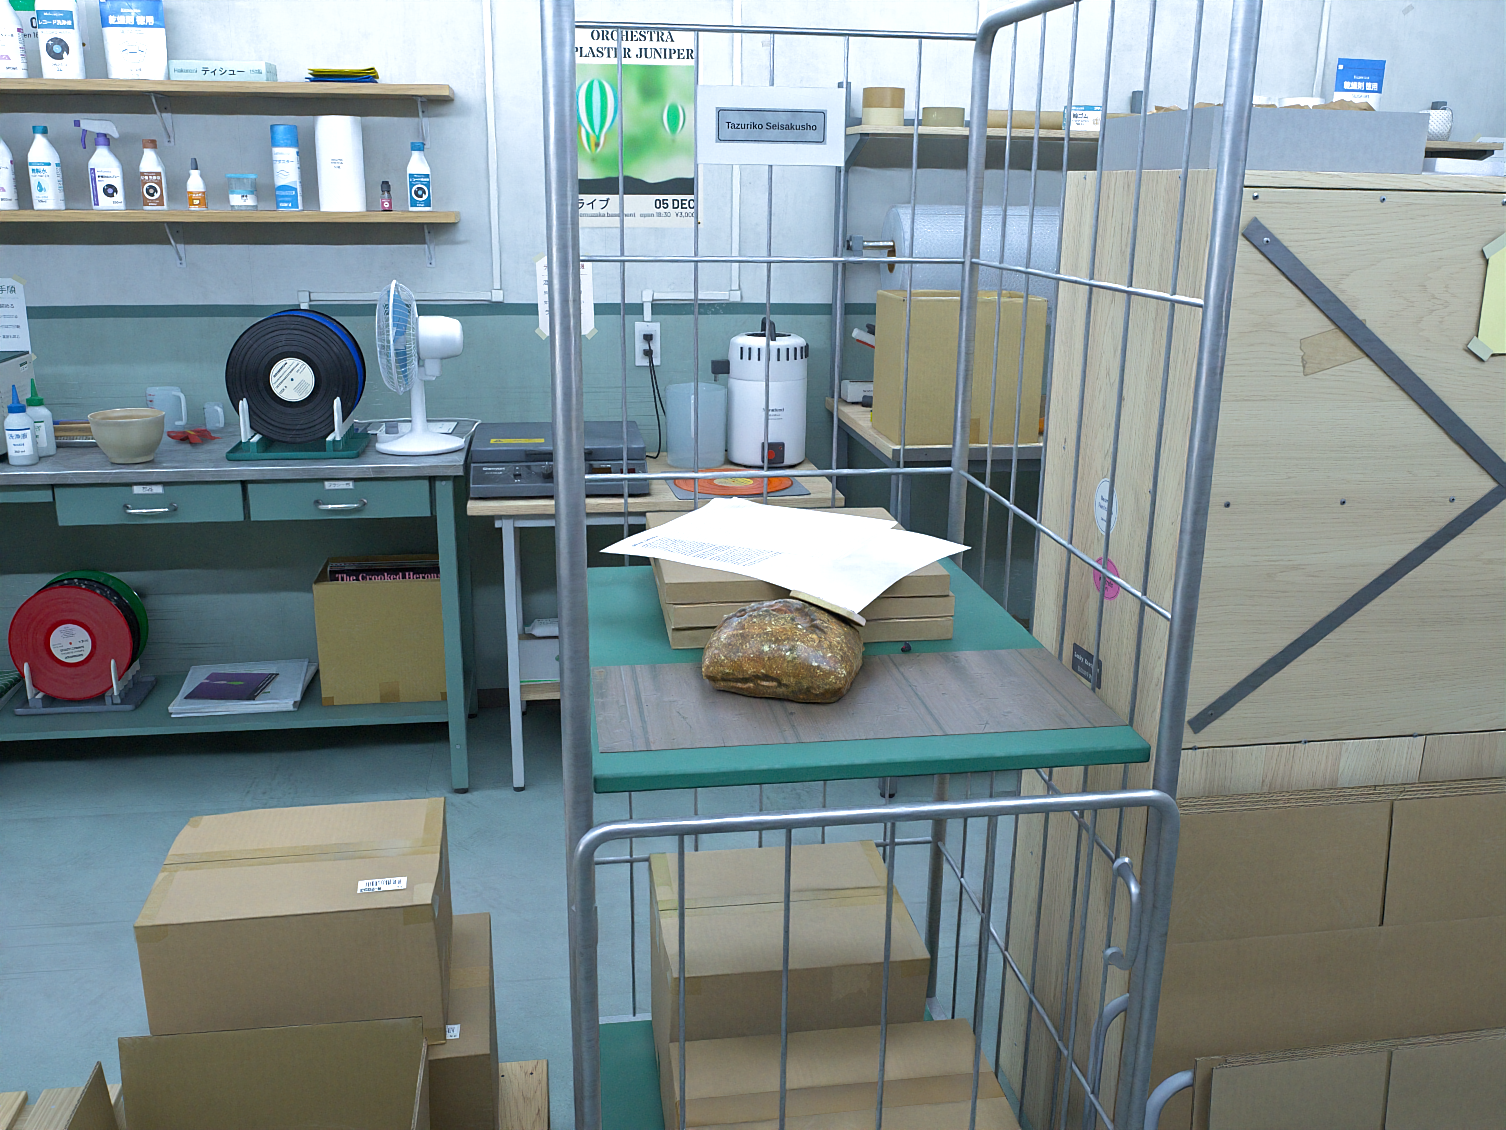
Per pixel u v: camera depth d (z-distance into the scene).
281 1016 1.657
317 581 3.377
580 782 1.198
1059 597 1.973
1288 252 1.517
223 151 3.330
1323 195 1.508
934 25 3.513
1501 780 1.745
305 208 3.399
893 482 3.106
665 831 1.201
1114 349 1.753
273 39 3.276
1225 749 1.696
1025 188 3.673
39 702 3.340
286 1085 1.601
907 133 3.279
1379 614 1.676
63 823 3.124
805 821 1.221
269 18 3.261
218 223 3.376
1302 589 1.648
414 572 3.544
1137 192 1.325
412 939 1.664
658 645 1.564
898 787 3.383
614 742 1.290
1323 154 1.536
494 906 2.800
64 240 3.330
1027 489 3.927
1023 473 3.911
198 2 3.226
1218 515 1.601
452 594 3.164
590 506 3.115
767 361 1.847
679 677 1.462
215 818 1.860
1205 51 3.643
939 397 3.039
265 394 3.075
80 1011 2.418
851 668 1.394
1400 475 1.625
